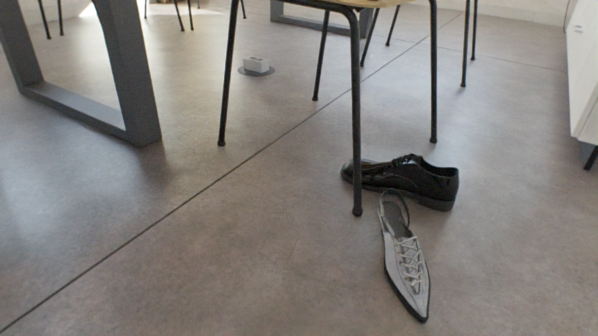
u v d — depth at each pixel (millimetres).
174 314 630
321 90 1518
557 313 664
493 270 747
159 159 1033
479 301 681
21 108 1262
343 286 698
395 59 1931
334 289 691
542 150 1182
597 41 1161
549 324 644
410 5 3379
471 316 653
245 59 1656
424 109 1407
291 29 2374
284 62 1801
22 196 868
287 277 710
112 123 1114
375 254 771
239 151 1088
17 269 688
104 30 912
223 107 1037
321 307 657
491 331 629
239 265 729
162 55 1814
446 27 2662
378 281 712
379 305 666
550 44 2414
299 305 658
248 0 3199
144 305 641
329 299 672
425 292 670
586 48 1328
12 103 1293
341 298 675
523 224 871
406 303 656
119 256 731
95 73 1572
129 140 1090
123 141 1106
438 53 2071
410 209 900
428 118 1342
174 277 695
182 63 1725
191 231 801
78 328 596
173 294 664
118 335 591
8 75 1517
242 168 1015
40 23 2274
